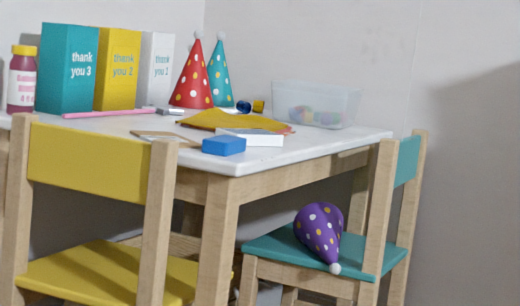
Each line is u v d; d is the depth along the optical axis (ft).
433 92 5.759
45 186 5.103
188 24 6.293
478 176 5.676
